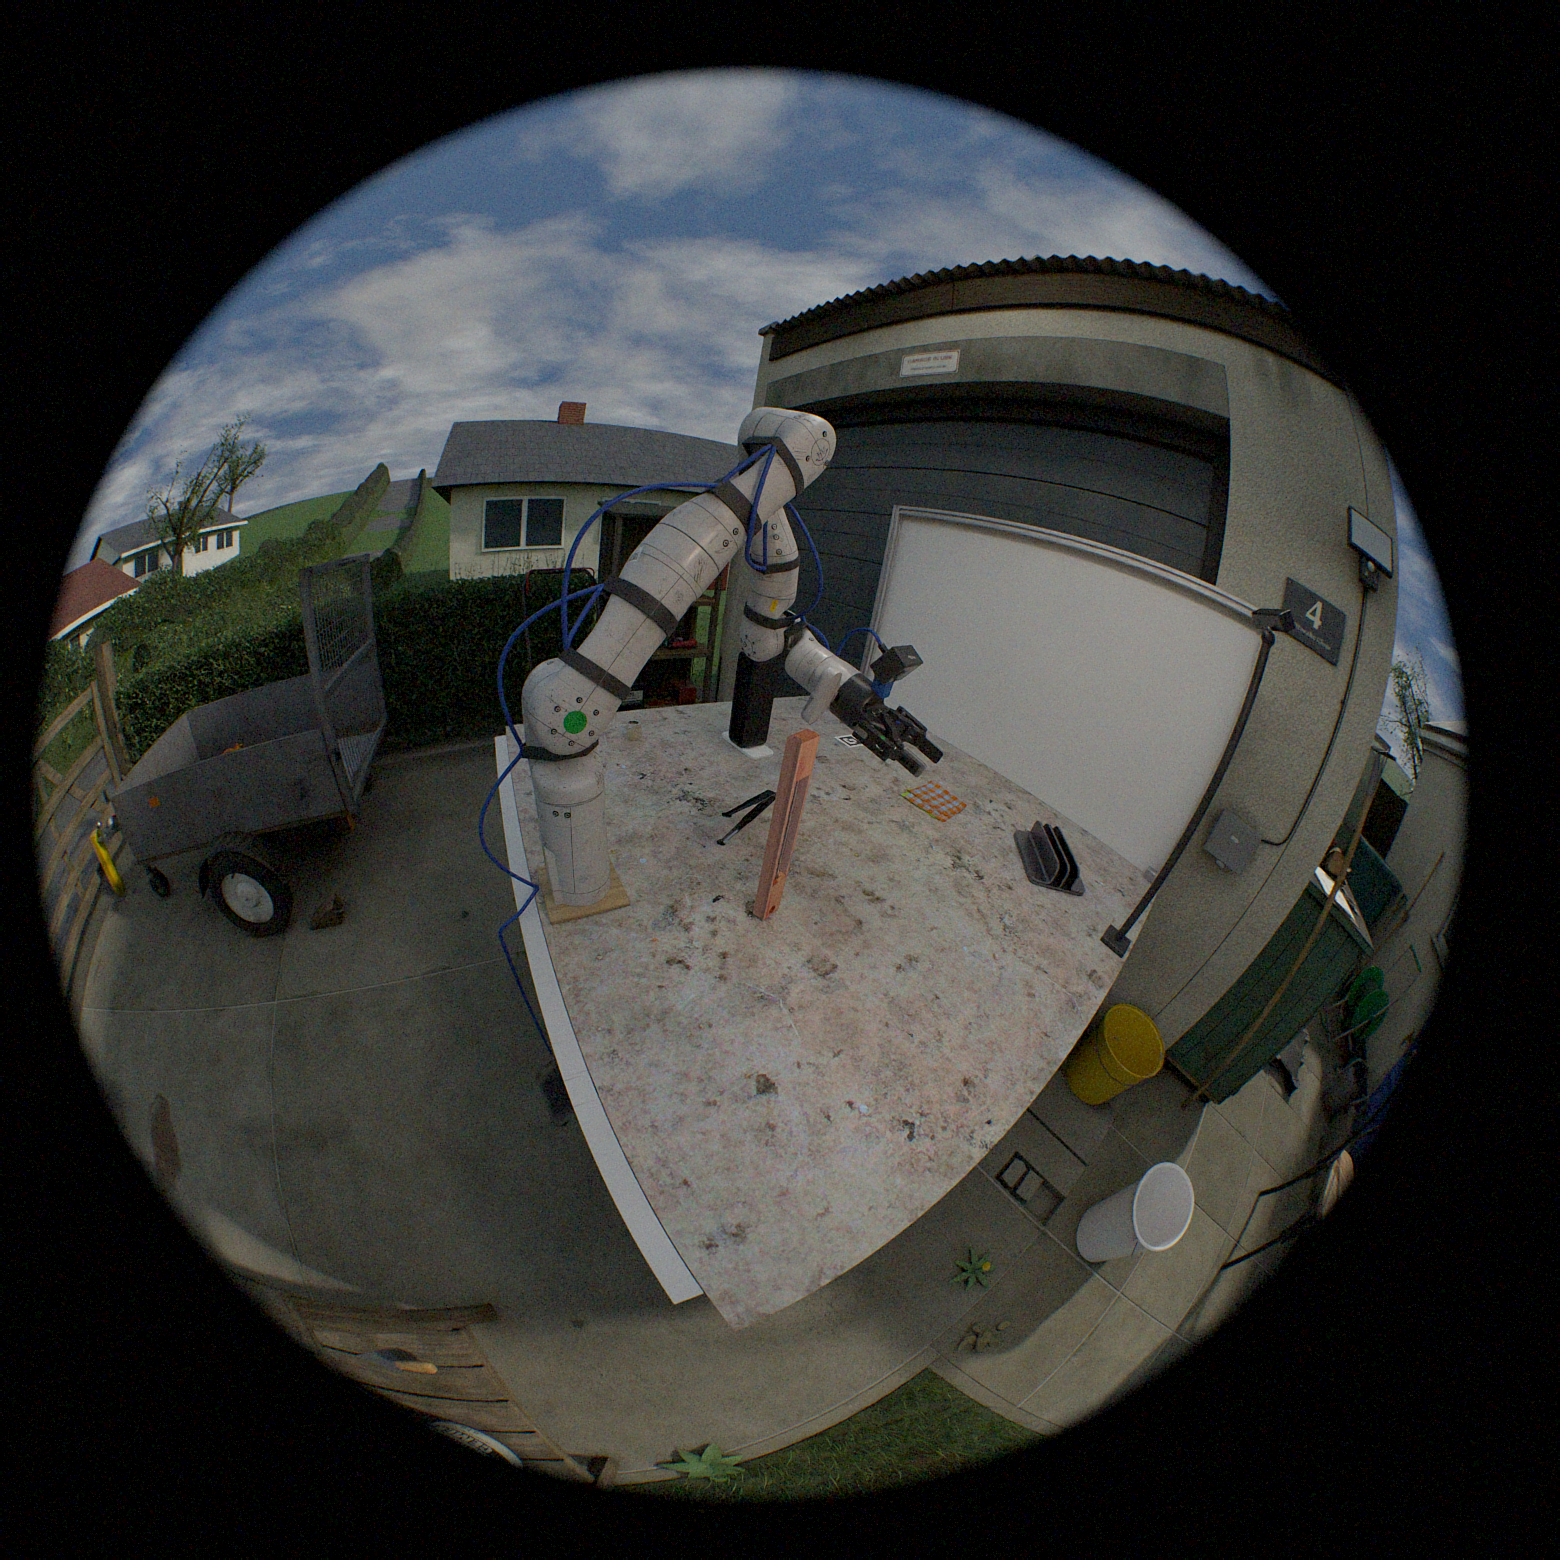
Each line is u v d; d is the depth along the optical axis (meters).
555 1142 0.779
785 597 0.612
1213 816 0.781
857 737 0.577
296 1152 0.417
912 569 1.333
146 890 0.621
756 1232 0.266
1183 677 0.688
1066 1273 0.422
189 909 0.762
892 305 1.089
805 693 2.514
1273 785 0.600
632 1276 0.521
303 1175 0.375
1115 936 0.621
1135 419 0.706
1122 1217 0.424
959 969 0.575
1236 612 0.521
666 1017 0.469
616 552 2.151
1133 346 0.489
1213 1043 0.767
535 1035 1.026
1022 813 1.017
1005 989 0.543
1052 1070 0.418
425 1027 0.933
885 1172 0.324
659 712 1.237
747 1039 0.458
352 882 1.286
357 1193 0.436
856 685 0.603
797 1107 0.389
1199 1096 0.781
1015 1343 0.271
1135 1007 0.971
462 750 2.274
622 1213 0.267
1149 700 0.780
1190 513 0.710
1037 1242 0.546
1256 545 0.488
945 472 1.436
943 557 1.218
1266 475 0.356
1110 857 0.885
